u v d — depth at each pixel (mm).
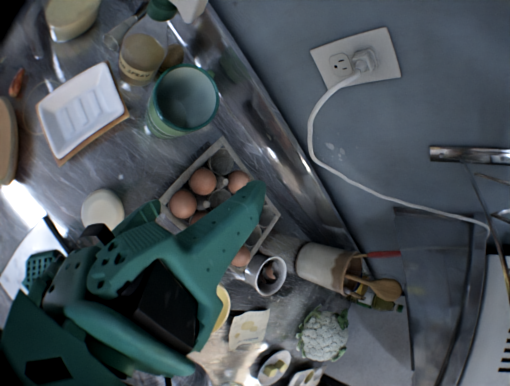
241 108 348
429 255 349
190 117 282
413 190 377
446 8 120
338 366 821
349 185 467
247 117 362
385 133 308
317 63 255
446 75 185
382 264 777
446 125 238
